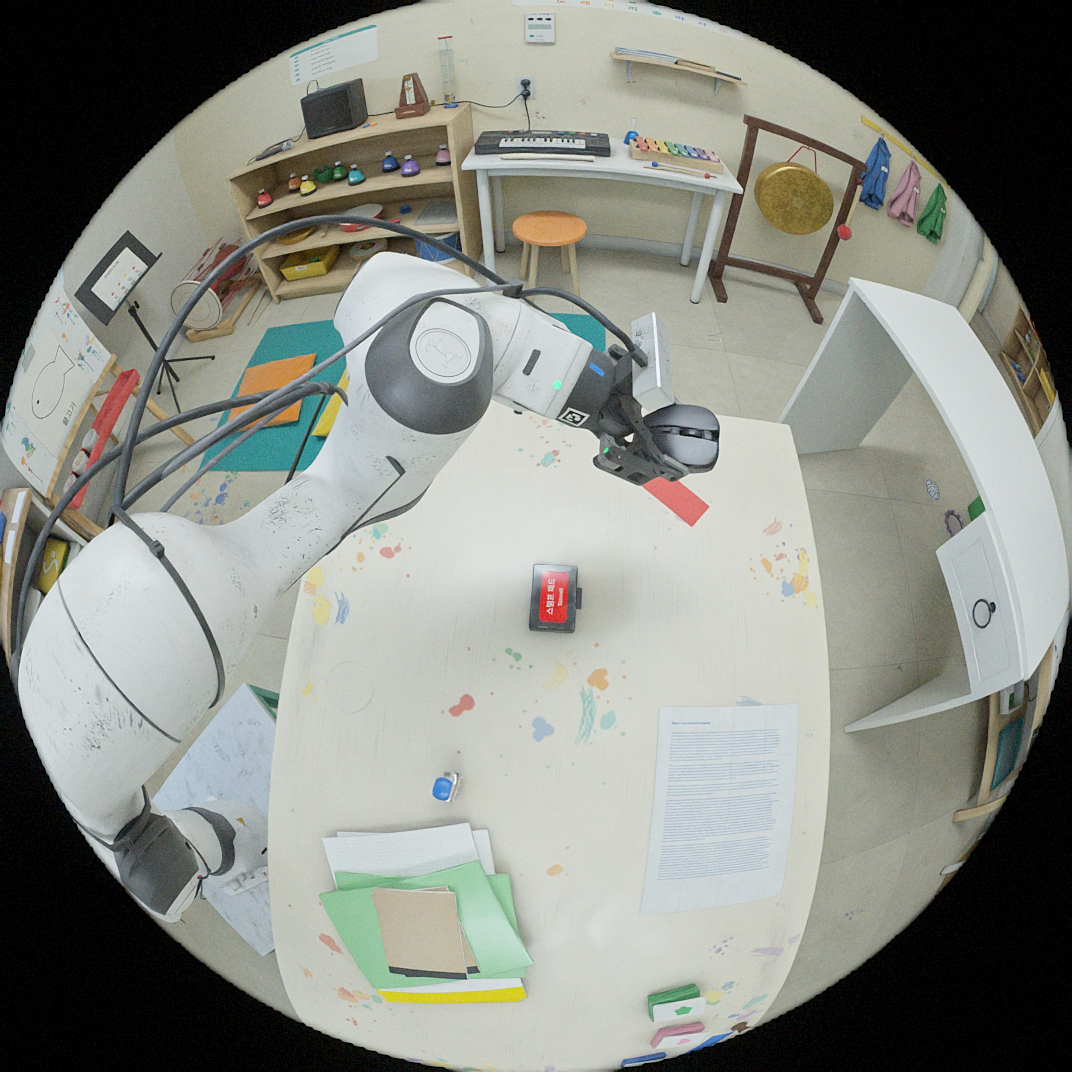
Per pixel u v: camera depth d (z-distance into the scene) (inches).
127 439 6.59
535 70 44.87
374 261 11.89
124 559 5.93
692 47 34.90
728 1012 13.58
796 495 28.42
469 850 19.50
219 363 68.77
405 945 15.61
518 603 25.80
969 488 56.06
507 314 13.67
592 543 27.21
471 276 72.31
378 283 11.81
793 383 63.72
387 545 27.34
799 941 15.92
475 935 16.53
